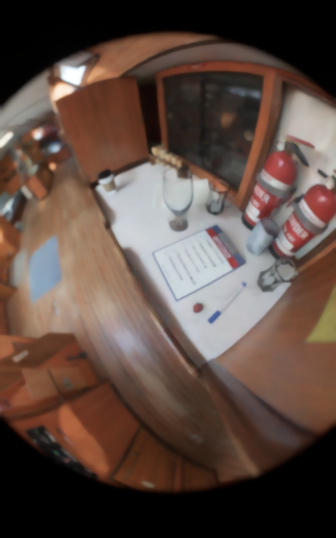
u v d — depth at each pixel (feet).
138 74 0.641
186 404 2.678
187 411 2.556
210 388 0.507
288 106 0.305
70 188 7.304
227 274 1.200
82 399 1.638
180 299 1.134
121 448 0.946
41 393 0.999
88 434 0.859
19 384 0.725
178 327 1.052
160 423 2.359
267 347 0.559
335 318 0.255
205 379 0.641
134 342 3.574
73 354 2.951
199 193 1.643
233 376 0.506
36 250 5.293
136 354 3.423
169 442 1.909
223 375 0.565
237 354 0.751
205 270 1.222
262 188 0.893
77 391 2.001
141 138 1.706
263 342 0.643
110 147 1.576
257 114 0.867
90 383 2.468
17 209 6.560
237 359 0.684
